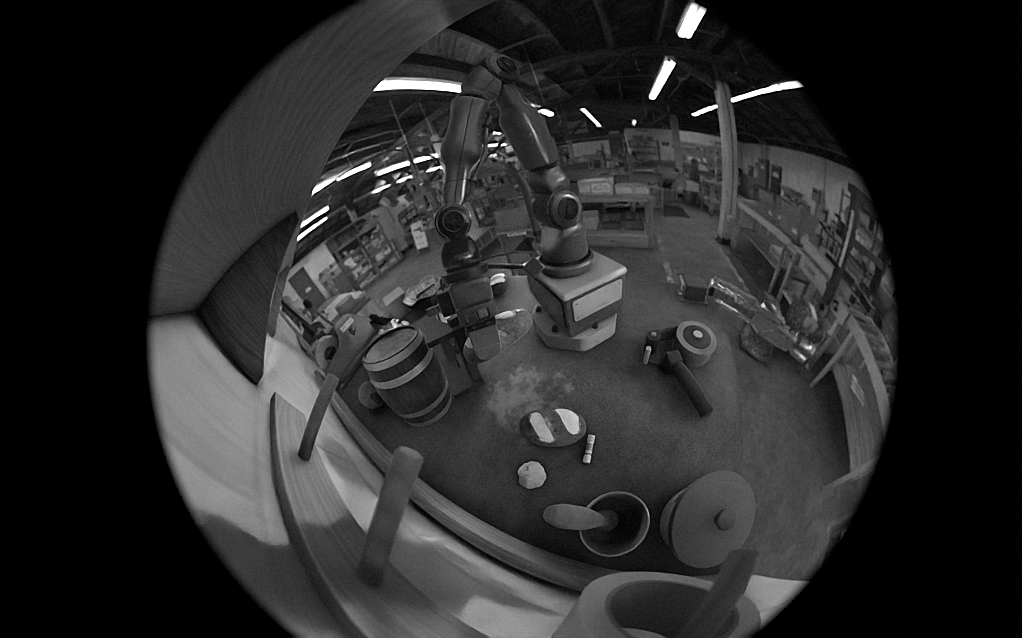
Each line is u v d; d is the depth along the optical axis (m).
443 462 0.398
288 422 0.149
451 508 0.284
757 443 0.654
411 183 2.189
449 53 0.785
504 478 0.350
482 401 0.489
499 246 3.706
